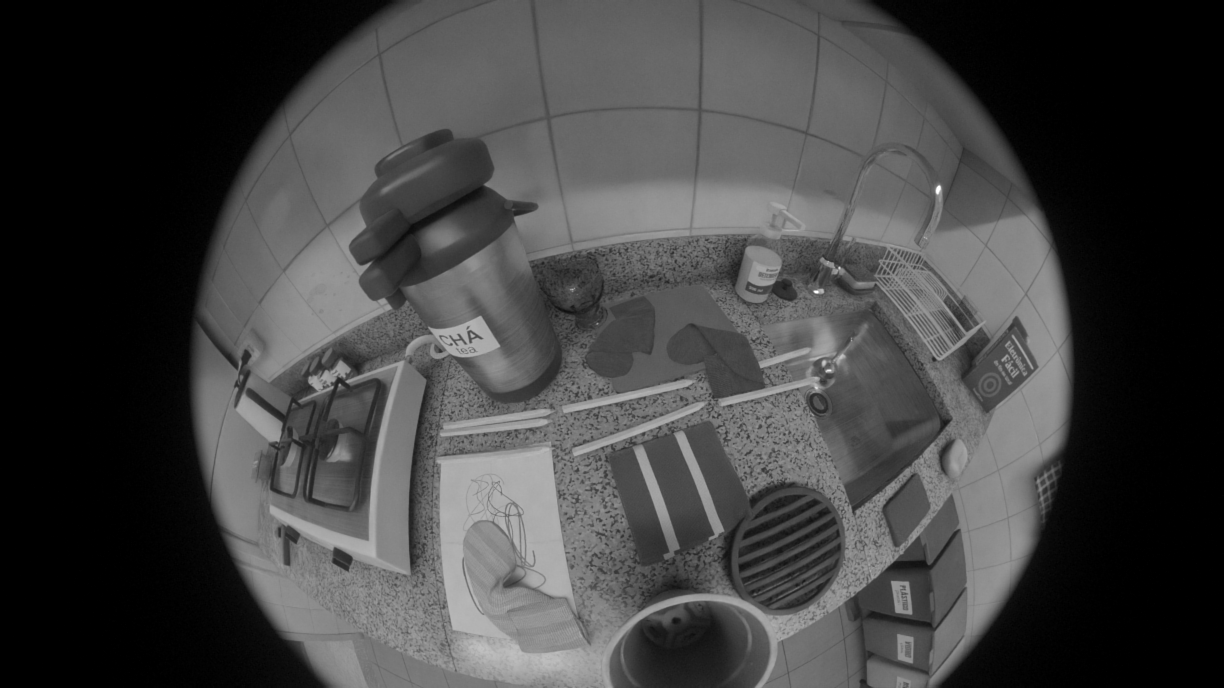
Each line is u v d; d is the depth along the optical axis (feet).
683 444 0.932
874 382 1.584
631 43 0.450
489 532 0.754
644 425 0.975
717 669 0.349
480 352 0.778
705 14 0.307
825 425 1.555
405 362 0.956
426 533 0.731
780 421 0.978
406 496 0.753
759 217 1.255
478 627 0.531
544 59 0.456
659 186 1.050
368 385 0.869
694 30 0.390
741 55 0.477
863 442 1.436
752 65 0.514
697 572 0.684
